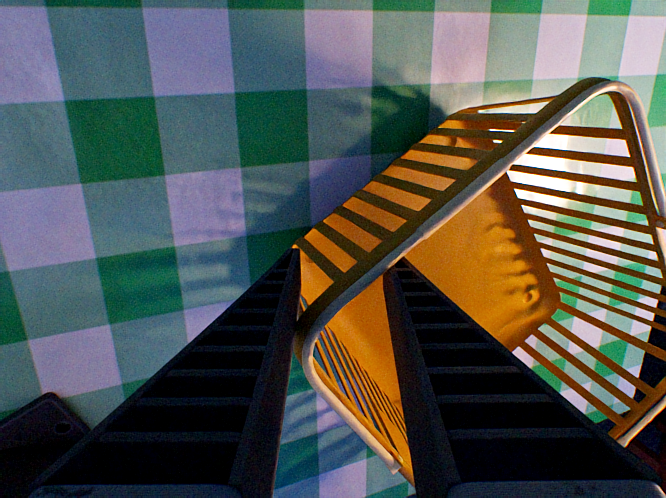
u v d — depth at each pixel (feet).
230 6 0.594
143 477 0.259
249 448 0.244
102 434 0.257
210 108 0.624
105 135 0.588
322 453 0.896
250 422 0.262
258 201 0.690
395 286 0.438
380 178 0.685
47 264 0.611
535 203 0.792
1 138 0.549
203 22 0.589
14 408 0.653
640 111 0.538
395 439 0.633
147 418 0.282
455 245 0.841
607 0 0.808
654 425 7.110
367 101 0.703
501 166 0.488
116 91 0.577
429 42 0.710
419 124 0.748
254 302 0.423
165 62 0.587
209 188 0.657
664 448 6.256
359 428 0.531
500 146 0.513
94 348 0.669
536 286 0.948
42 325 0.632
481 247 0.866
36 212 0.587
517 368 0.312
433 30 0.706
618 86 0.513
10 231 0.583
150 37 0.573
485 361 0.339
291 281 0.454
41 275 0.612
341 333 0.789
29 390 0.653
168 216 0.649
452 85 0.748
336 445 0.903
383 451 0.558
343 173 0.726
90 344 0.665
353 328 0.813
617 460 0.237
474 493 0.215
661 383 0.804
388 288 0.492
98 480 0.257
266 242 0.715
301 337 0.481
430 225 0.479
